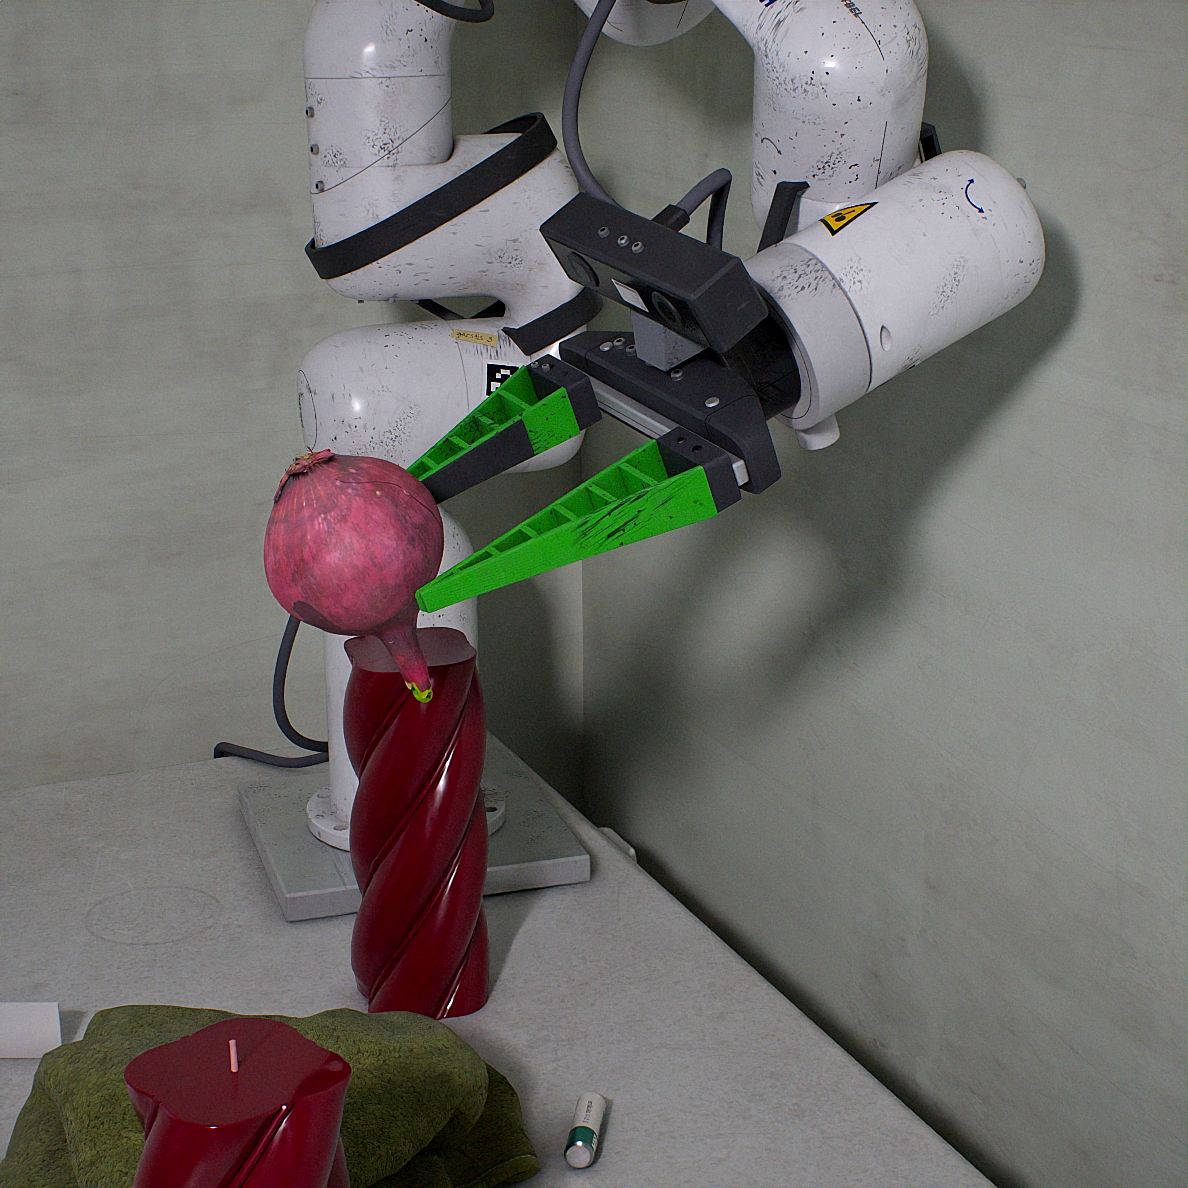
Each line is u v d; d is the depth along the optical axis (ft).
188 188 5.001
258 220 5.083
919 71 3.161
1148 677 3.531
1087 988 3.795
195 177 5.001
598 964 4.184
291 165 5.079
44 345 4.968
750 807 4.916
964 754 4.067
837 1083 3.758
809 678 4.586
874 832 4.413
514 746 5.702
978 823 4.051
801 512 4.529
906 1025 4.390
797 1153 3.549
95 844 4.734
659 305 2.922
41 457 5.032
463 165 4.268
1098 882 3.726
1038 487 3.746
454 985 3.984
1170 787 3.513
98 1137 3.252
